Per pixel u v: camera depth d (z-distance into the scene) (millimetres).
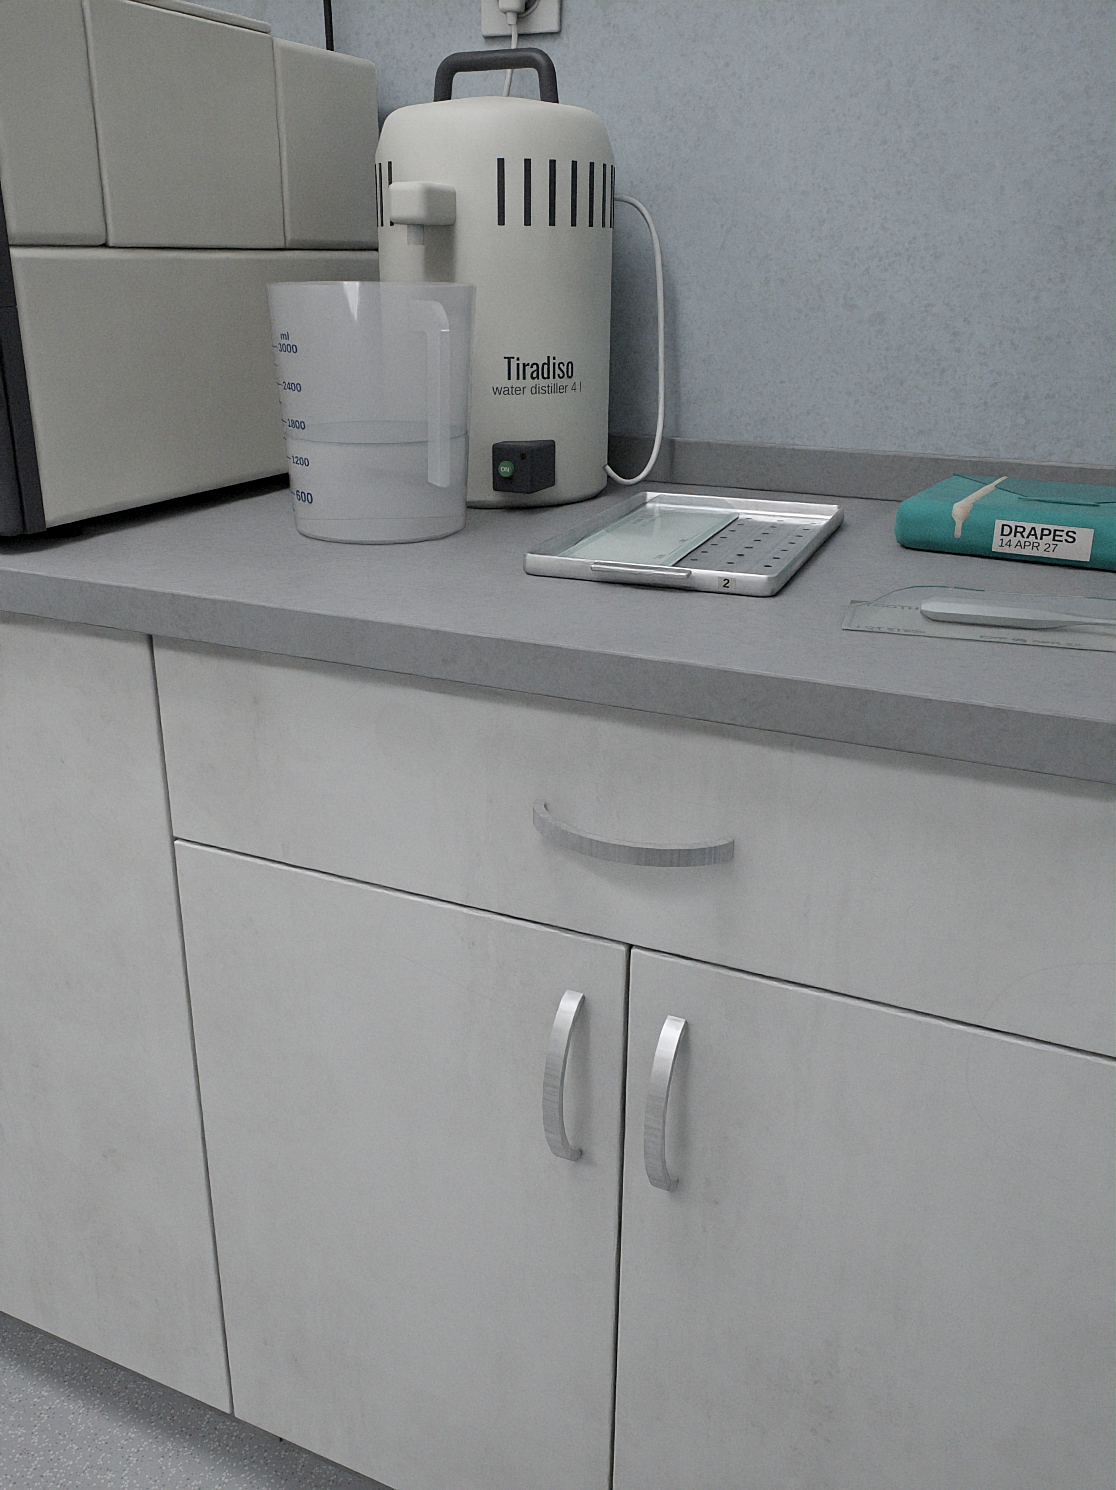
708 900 808
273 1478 1263
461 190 1086
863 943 772
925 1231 817
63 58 951
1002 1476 852
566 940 866
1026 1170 773
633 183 1262
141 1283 1204
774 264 1229
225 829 970
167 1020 1069
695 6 1187
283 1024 1010
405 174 1106
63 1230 1232
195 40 1068
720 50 1189
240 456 1203
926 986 763
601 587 905
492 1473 1074
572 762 819
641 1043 866
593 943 857
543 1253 968
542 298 1122
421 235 1071
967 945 743
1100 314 1125
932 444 1219
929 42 1115
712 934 815
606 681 767
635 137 1247
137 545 1029
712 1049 843
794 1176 847
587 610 846
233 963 1013
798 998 803
